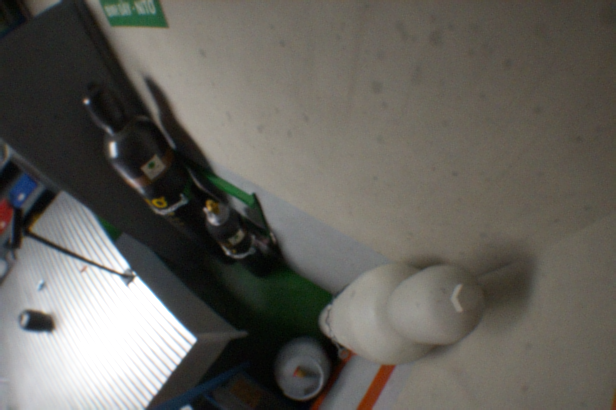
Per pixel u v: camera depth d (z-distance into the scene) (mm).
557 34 110
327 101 331
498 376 234
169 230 1309
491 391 227
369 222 542
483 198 297
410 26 188
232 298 1570
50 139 518
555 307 205
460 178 299
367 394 558
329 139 396
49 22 342
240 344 1417
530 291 270
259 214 955
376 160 373
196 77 451
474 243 381
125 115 573
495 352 272
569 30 100
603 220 176
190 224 1037
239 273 1661
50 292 724
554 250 254
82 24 433
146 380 615
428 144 291
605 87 105
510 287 324
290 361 1000
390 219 483
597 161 150
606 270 148
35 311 593
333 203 566
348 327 415
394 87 255
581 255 197
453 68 197
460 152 269
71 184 655
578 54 107
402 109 273
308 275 1504
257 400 1034
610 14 66
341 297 543
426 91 235
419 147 303
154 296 772
